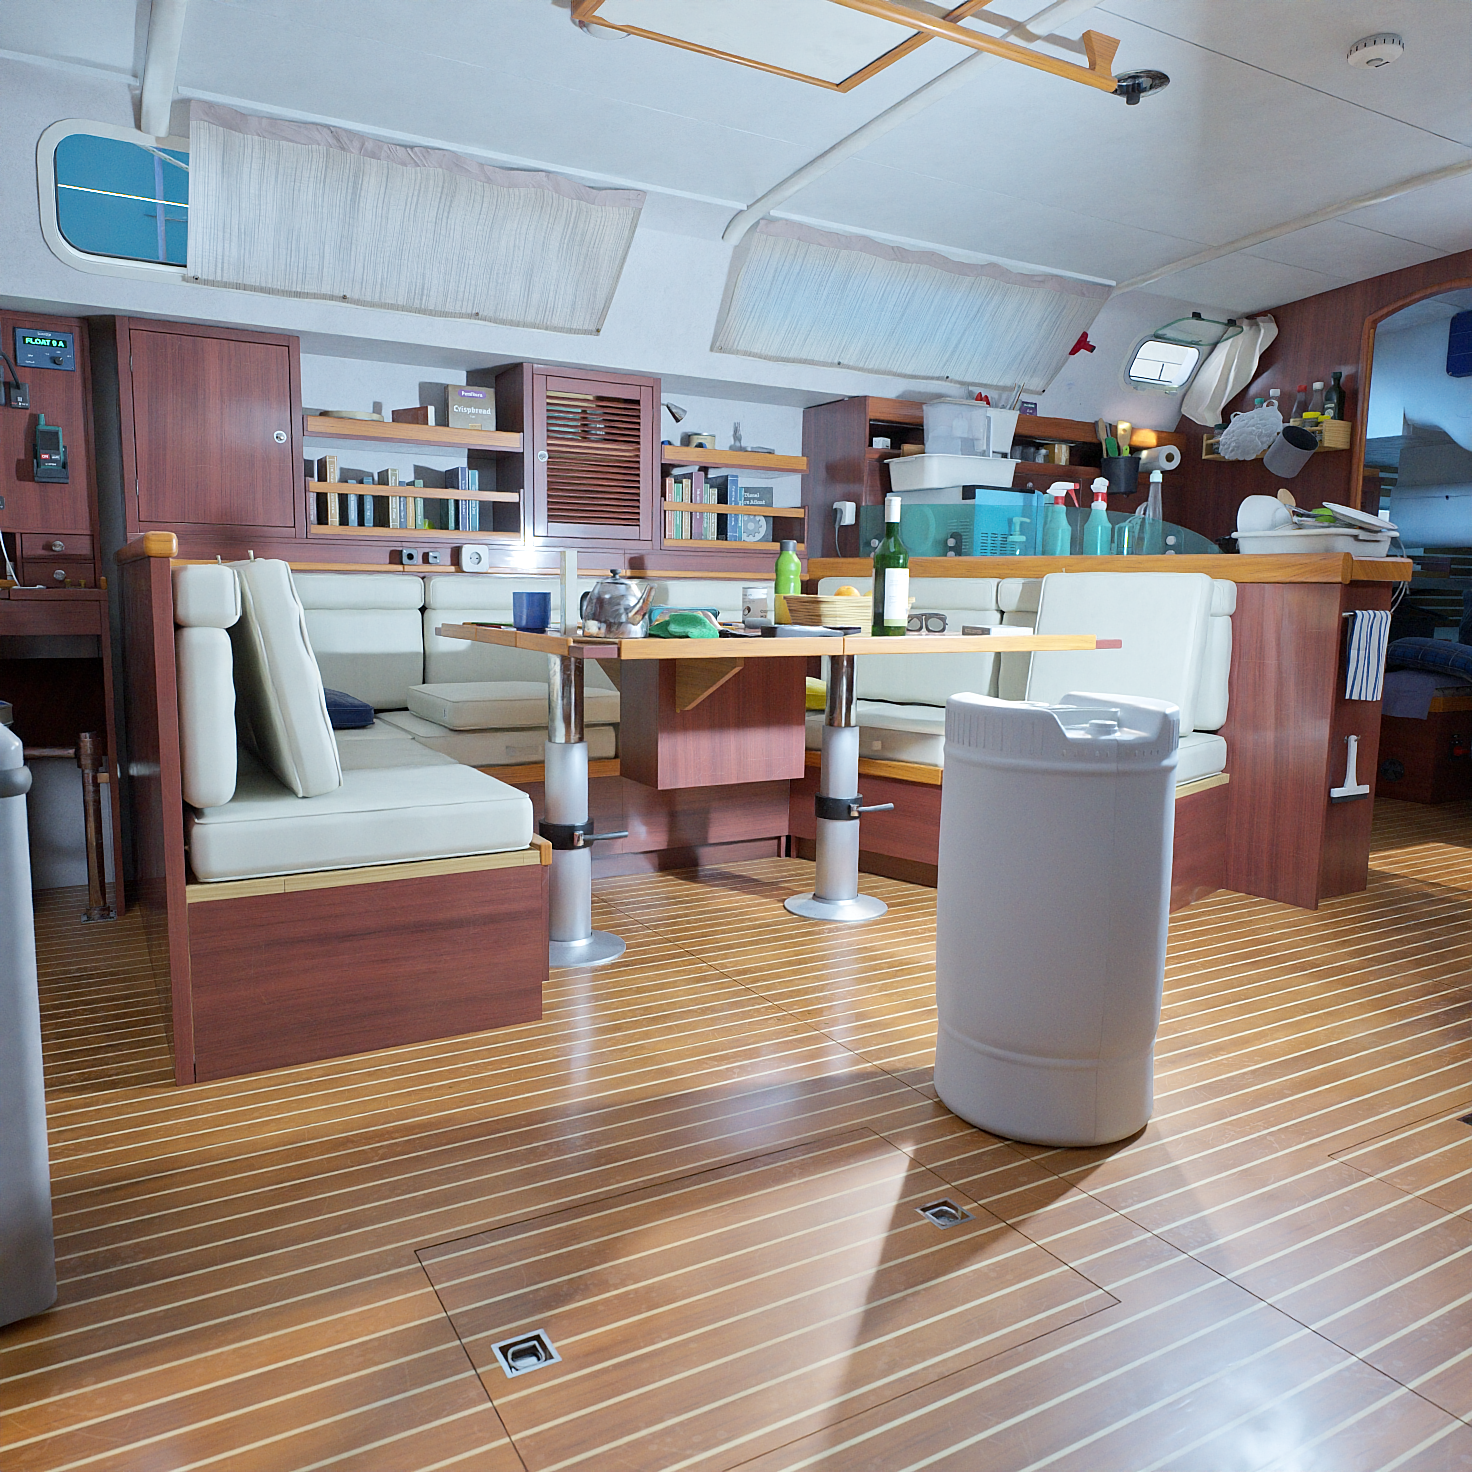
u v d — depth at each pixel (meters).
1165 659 3.048
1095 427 4.620
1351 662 3.002
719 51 2.473
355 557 3.371
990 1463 1.090
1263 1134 1.764
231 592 1.838
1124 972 1.668
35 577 3.066
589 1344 1.253
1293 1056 2.064
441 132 2.880
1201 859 3.098
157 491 3.098
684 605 3.820
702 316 3.669
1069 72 2.418
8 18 2.341
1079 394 4.579
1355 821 3.175
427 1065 1.971
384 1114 1.787
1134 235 3.699
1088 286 4.139
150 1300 1.317
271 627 1.919
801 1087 1.906
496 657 3.525
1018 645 2.545
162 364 3.068
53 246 2.806
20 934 1.219
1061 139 2.984
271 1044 1.940
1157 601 3.082
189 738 1.837
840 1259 1.419
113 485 3.287
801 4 2.268
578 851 2.545
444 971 2.078
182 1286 1.344
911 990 2.376
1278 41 2.480
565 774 2.519
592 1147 1.692
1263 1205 1.558
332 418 3.299
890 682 3.841
